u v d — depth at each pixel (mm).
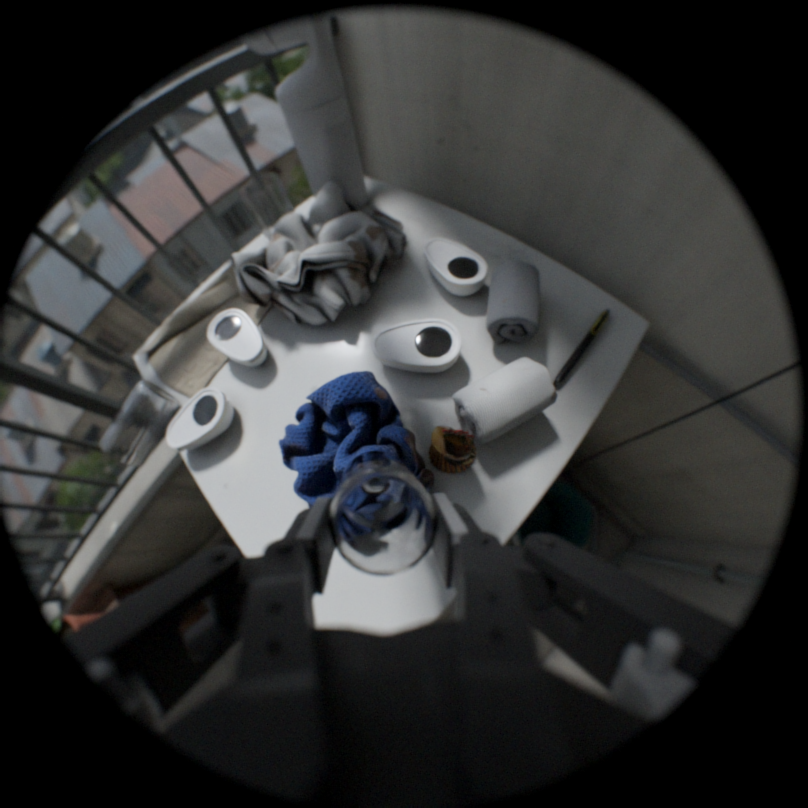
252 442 311
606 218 308
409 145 429
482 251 360
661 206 242
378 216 361
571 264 408
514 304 263
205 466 309
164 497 685
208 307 384
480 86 270
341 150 324
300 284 309
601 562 59
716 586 474
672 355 373
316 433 297
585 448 798
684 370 354
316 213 349
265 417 319
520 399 235
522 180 353
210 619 63
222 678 910
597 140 239
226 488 297
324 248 291
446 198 483
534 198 364
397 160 477
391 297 350
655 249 286
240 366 348
